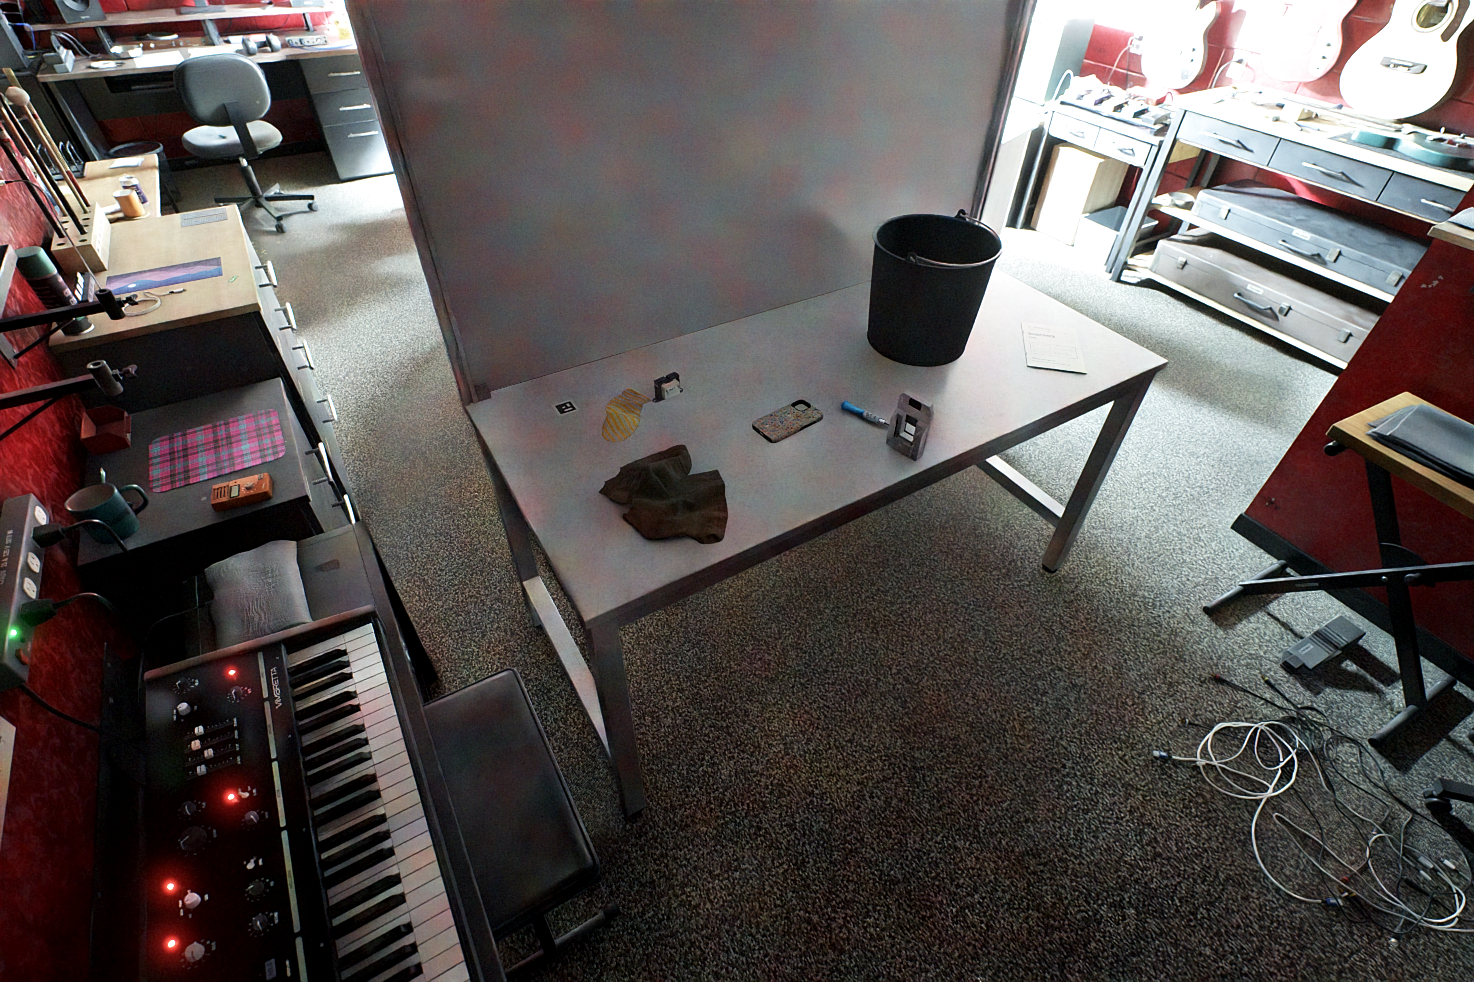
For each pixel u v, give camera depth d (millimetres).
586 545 1290
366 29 1114
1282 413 3012
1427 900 1632
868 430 1557
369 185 4591
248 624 1321
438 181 1316
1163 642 2138
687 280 1736
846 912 1584
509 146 1345
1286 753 1887
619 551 1281
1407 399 1883
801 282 1937
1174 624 2188
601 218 1526
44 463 1433
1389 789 1813
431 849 1019
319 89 4248
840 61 1609
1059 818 1747
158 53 3996
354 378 3026
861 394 1656
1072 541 2240
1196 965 1526
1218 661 2093
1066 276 3897
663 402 1613
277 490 1546
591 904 1582
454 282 1440
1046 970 1513
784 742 1874
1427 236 3130
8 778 991
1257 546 2439
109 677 1355
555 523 1328
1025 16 1777
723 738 1878
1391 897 1635
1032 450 2789
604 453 1478
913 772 1823
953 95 1838
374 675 1222
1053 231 4225
